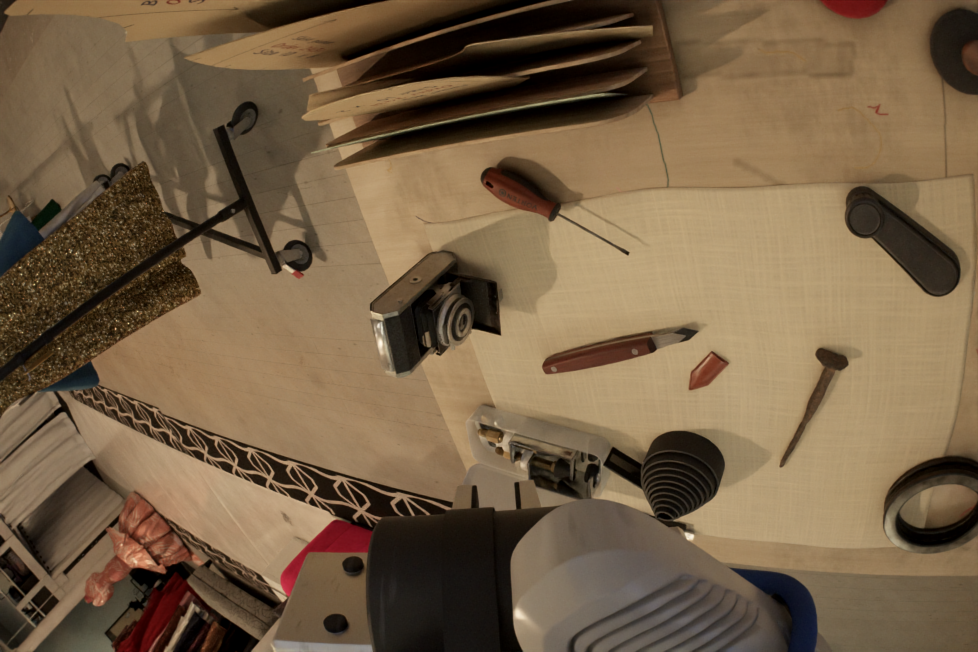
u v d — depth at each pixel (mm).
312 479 3308
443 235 613
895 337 433
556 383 651
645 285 533
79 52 2315
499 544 131
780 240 447
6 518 6296
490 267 607
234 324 2784
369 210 644
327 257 2154
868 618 1850
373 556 129
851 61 344
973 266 364
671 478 568
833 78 358
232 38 1794
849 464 520
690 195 466
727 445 584
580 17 413
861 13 310
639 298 543
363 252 2046
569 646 83
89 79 2382
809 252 439
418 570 126
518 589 85
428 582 124
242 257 2437
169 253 1669
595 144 483
